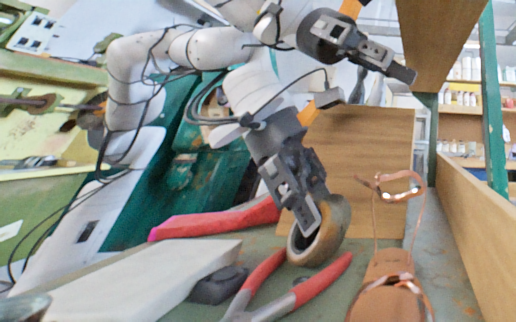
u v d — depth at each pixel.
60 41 2.134
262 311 0.198
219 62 0.378
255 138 0.330
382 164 0.431
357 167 0.425
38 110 1.496
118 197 0.607
